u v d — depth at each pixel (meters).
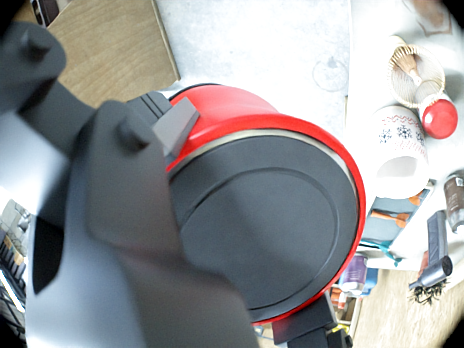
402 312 0.841
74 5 0.653
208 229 0.057
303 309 0.075
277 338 0.071
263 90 1.365
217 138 0.052
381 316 1.125
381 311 1.163
